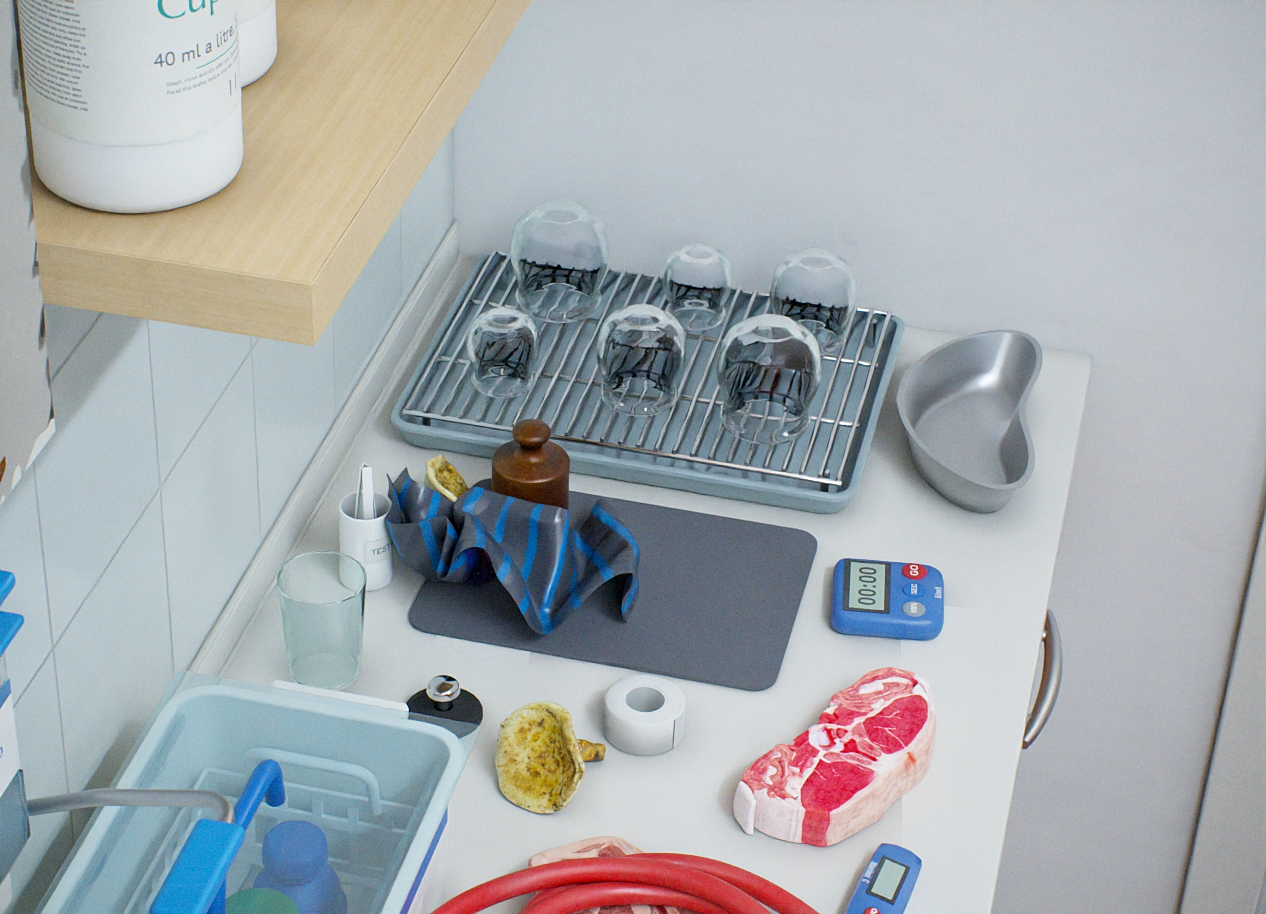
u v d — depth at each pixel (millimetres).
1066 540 2127
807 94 1965
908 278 2030
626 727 1627
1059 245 1985
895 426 1939
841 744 1613
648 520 1829
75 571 1431
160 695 1598
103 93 1102
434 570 1748
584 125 2022
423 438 1884
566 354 1943
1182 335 2003
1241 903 2272
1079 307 2010
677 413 1935
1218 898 2274
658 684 1654
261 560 1733
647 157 2025
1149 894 2308
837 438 1917
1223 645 2148
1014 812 2293
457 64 1265
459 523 1743
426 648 1715
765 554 1802
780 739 1655
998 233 1992
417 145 1219
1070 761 2248
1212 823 2232
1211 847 2246
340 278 1136
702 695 1686
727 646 1721
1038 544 1829
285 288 1102
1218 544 2097
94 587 1462
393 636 1723
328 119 1214
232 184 1163
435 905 1499
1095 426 2064
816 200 2012
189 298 1116
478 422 1873
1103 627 2165
